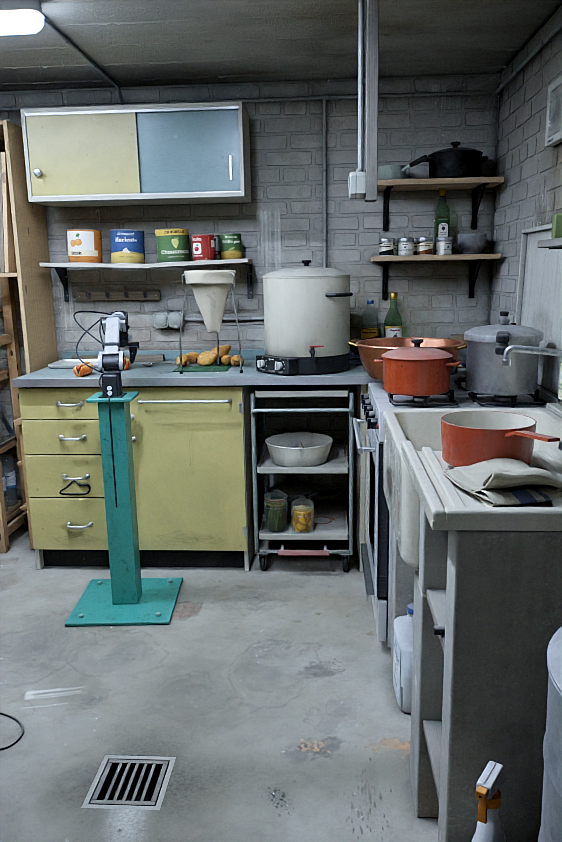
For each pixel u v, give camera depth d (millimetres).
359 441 2435
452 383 2792
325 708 2156
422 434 2180
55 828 1708
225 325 3494
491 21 2500
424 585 1590
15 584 3065
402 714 2120
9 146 3031
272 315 2945
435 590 1581
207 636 2597
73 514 3127
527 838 1276
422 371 2253
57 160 3065
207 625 2678
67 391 3009
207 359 3241
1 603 2890
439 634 1380
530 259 2635
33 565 3263
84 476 3064
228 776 1873
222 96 3268
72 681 2325
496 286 3264
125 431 2678
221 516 3086
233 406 2978
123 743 2013
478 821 1173
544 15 2450
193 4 2288
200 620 2717
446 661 1266
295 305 2872
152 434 3026
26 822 1729
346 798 1787
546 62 2519
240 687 2274
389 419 2038
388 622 2420
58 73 3046
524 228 2813
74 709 2175
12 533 3674
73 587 3025
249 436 3209
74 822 1726
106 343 2710
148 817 1737
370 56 1990
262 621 2700
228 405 2978
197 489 3066
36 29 2226
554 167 2440
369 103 2016
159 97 3288
